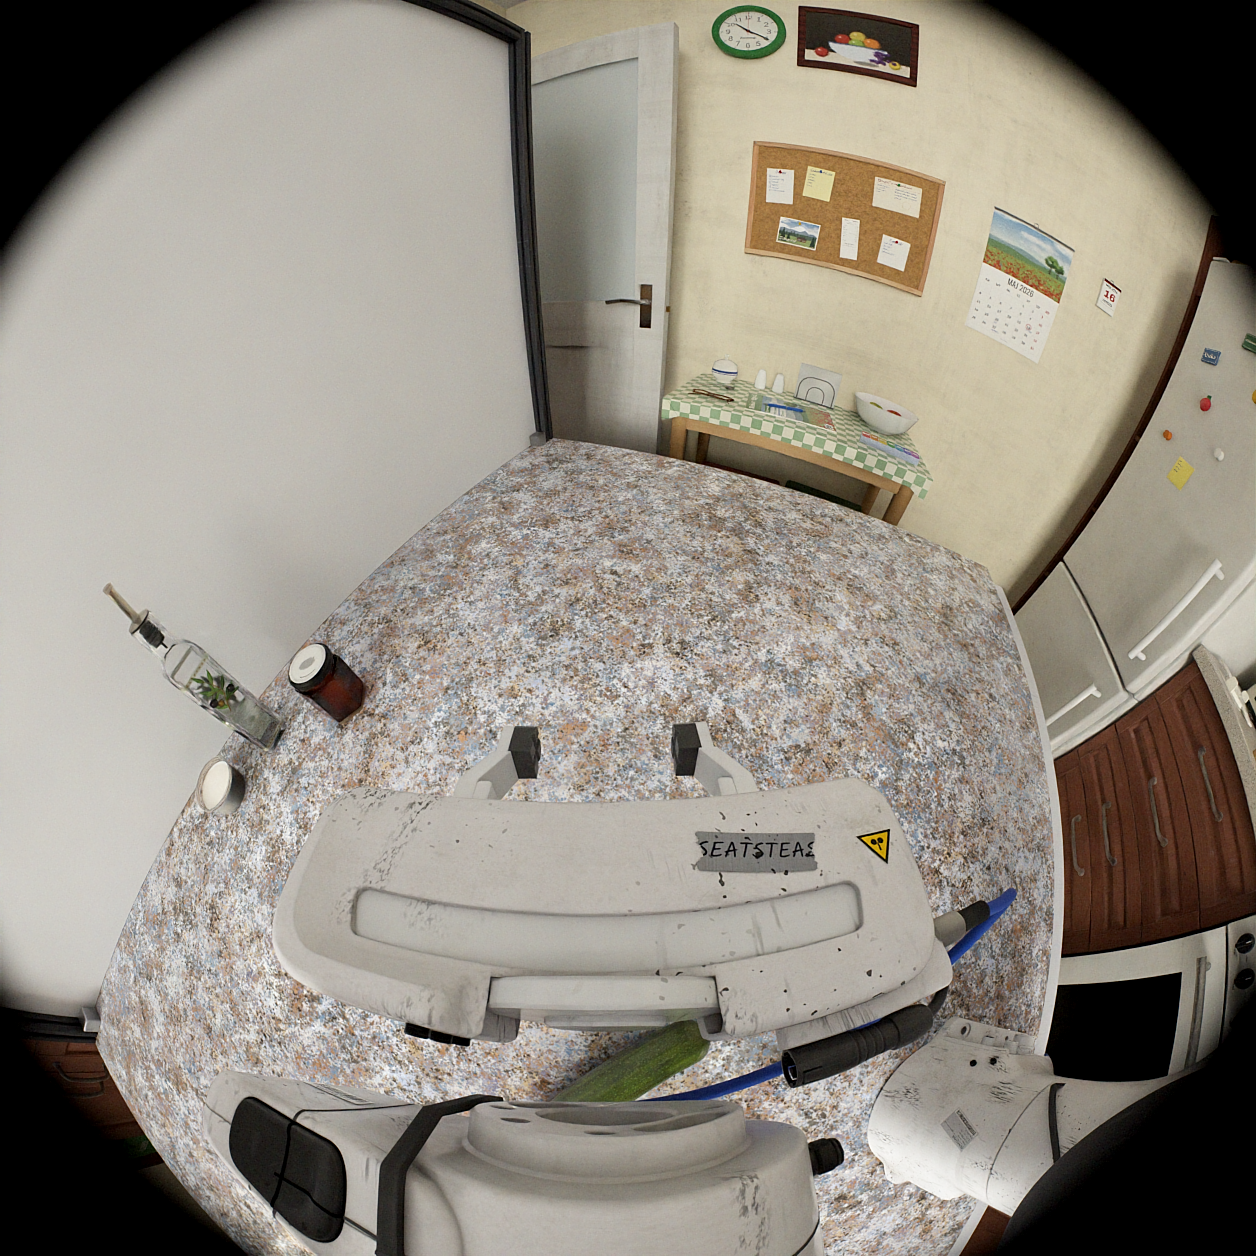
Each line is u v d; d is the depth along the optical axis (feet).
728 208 2.351
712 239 2.703
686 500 2.128
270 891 0.761
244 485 0.940
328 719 1.207
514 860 0.303
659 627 1.514
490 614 1.554
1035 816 0.877
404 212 0.881
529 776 0.494
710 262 2.928
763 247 2.548
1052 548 2.962
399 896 0.261
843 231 2.045
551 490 2.196
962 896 0.769
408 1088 0.458
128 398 0.385
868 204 1.694
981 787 1.006
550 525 1.957
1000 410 2.464
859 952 0.202
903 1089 0.369
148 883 0.585
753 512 2.072
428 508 1.971
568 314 3.383
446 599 1.612
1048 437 2.248
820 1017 0.179
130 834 0.570
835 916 0.242
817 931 0.234
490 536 1.905
